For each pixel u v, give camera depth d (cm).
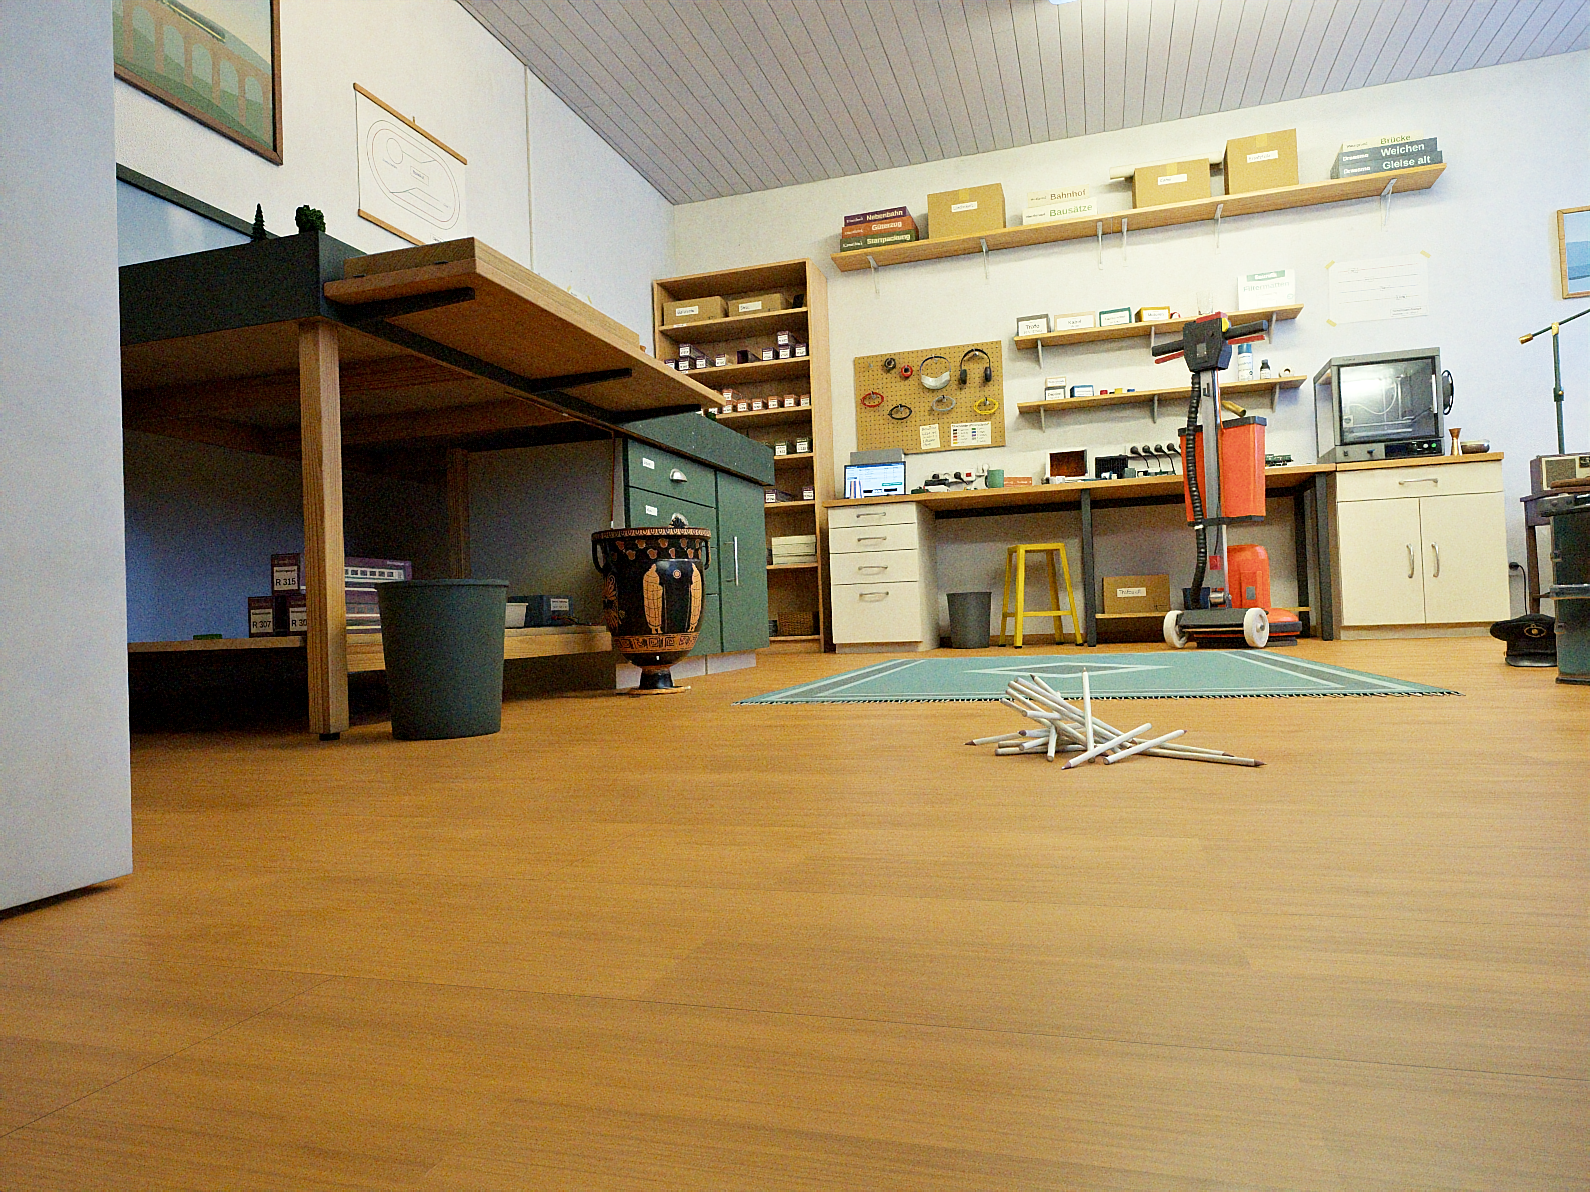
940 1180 30.9
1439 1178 30.0
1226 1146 32.2
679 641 252.4
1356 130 488.2
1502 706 155.5
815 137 516.6
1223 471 398.0
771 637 535.5
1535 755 107.5
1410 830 75.0
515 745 152.5
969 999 45.3
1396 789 91.3
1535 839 70.9
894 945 53.2
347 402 261.2
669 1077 38.6
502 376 216.4
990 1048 40.1
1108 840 75.4
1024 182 534.8
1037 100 487.6
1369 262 485.9
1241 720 149.8
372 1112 36.7
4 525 65.0
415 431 274.3
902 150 534.8
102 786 70.8
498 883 69.4
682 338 574.8
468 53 401.2
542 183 451.8
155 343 180.3
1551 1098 34.5
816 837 80.2
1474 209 473.2
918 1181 30.9
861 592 495.7
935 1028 42.3
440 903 64.8
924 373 547.7
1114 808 87.4
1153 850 71.8
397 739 167.7
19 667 65.6
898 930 55.7
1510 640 245.6
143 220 259.1
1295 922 54.5
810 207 569.8
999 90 477.0
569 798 103.0
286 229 306.0
